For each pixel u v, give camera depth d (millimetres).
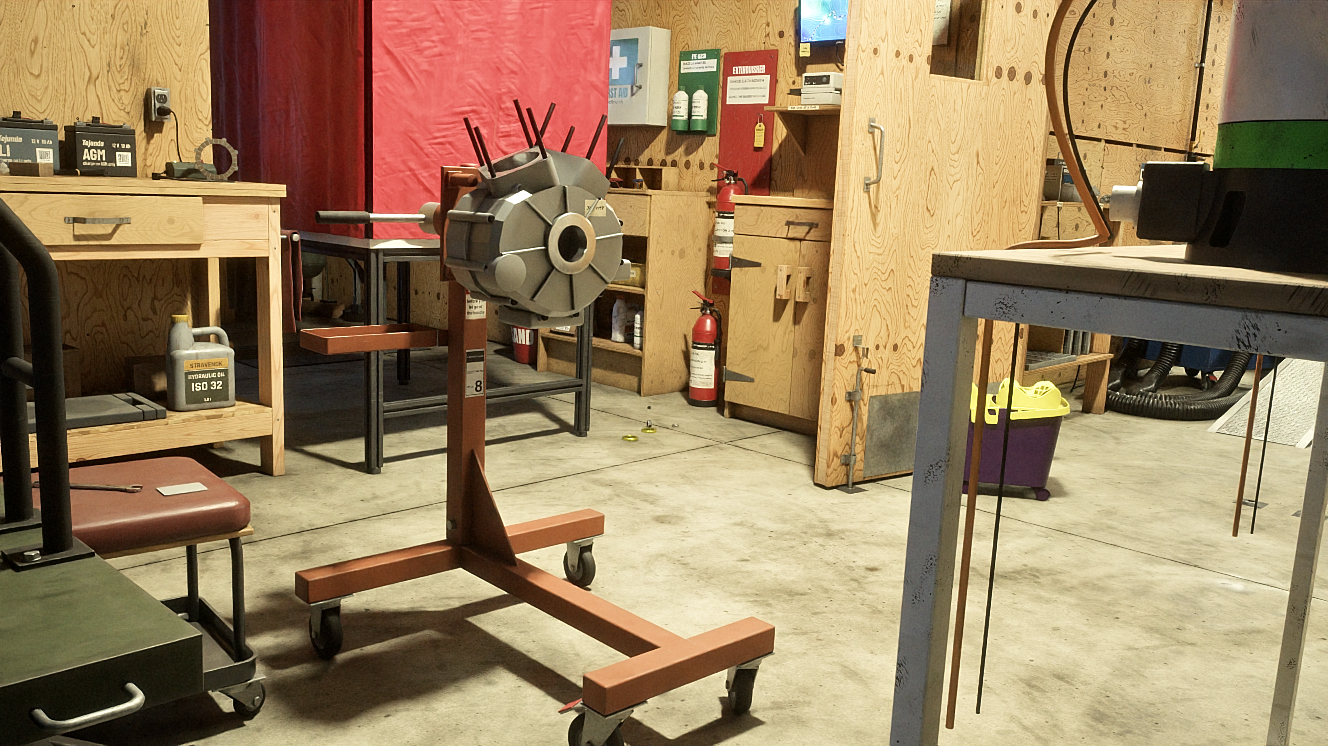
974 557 2923
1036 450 3453
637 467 3687
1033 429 3437
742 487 3500
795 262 4180
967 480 3519
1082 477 3819
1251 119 711
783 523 3144
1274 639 2456
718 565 2773
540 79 3651
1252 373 6406
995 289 712
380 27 3206
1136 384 5317
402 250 3404
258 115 3722
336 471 3475
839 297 3400
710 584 2639
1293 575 1647
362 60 3200
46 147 3153
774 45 4668
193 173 3376
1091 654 2331
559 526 2482
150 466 1962
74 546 1135
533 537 2436
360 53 3200
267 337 3322
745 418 4523
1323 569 2952
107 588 1043
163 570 2572
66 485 1112
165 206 3011
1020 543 3059
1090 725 2015
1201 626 2513
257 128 3735
